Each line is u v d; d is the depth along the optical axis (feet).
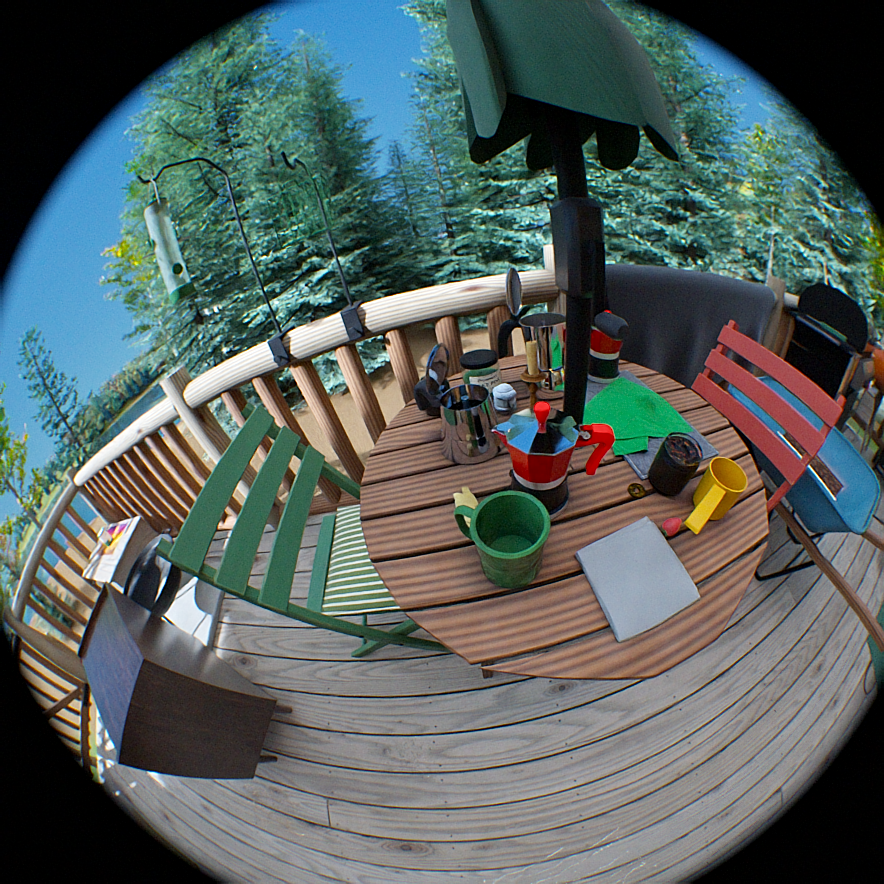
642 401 1.663
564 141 0.562
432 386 1.443
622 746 1.523
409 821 1.220
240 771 1.064
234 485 1.465
